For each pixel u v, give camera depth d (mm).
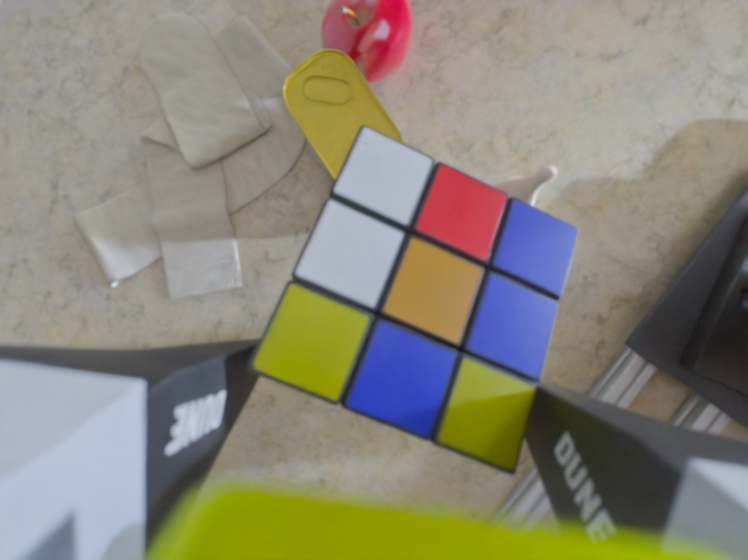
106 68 344
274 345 77
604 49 296
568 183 300
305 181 324
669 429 62
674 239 291
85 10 346
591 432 66
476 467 309
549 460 79
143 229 338
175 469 60
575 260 299
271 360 77
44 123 352
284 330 78
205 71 326
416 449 314
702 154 289
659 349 268
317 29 322
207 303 334
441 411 82
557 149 301
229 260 329
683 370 267
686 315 266
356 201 87
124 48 342
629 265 295
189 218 324
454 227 91
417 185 91
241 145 320
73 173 348
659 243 292
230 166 328
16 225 355
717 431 270
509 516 289
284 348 78
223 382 76
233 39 324
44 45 351
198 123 324
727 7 286
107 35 344
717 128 287
